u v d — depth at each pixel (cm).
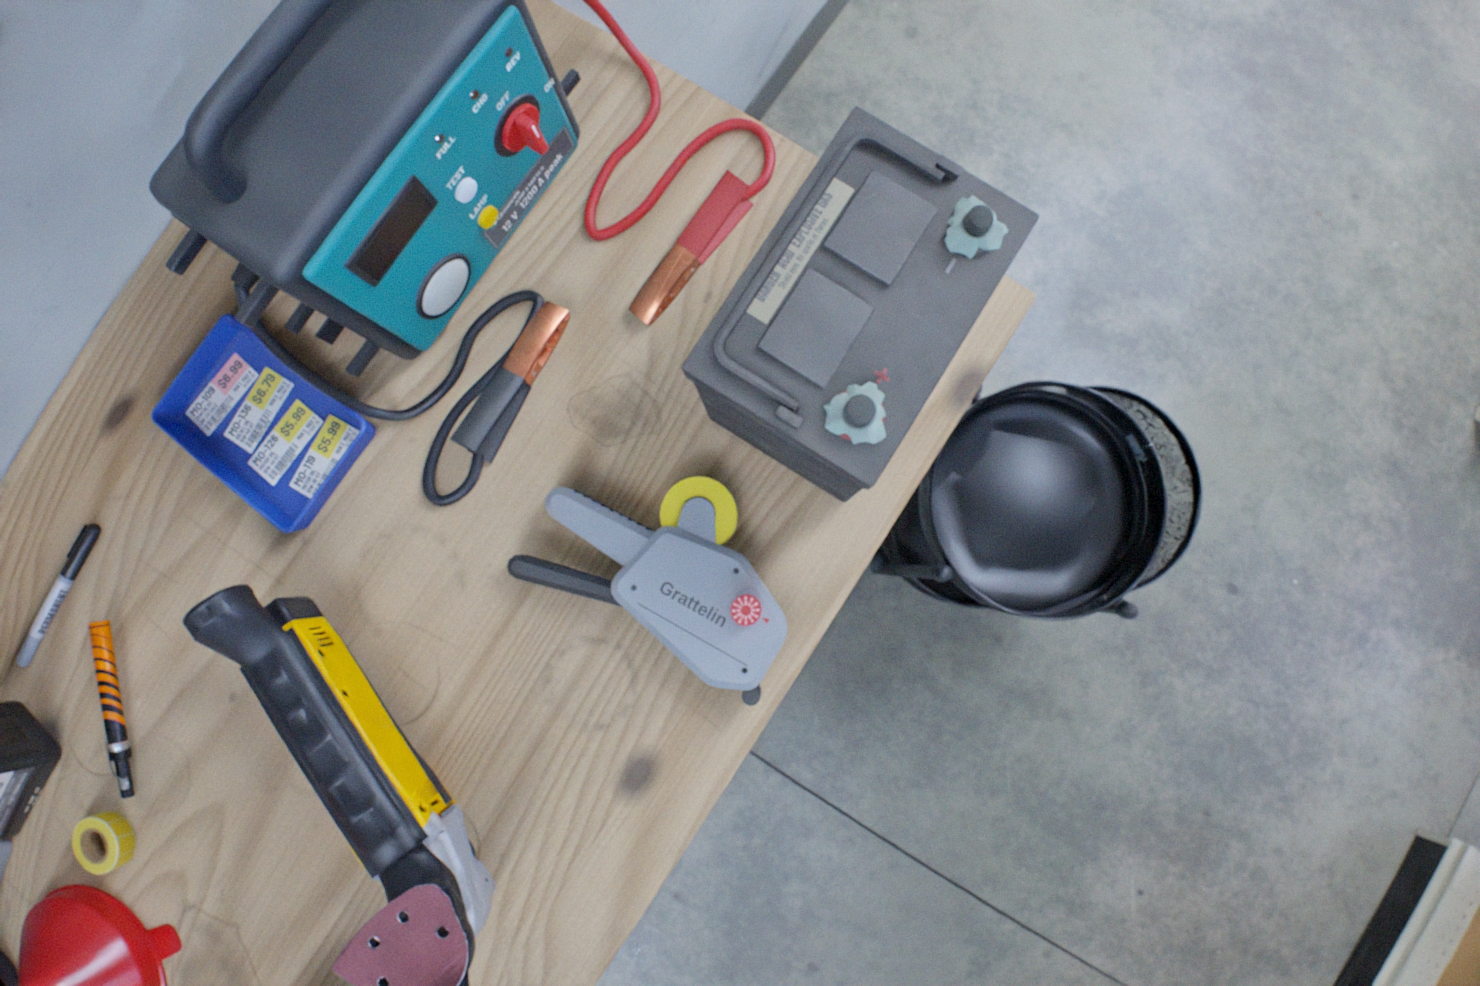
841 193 48.0
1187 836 142.6
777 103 158.4
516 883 58.2
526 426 62.5
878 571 143.5
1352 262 157.7
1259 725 145.5
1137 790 143.5
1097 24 162.7
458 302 61.1
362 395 62.5
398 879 50.7
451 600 60.7
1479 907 125.7
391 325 54.8
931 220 47.7
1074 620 147.1
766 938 138.7
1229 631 147.5
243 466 61.3
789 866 140.4
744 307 46.3
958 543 103.4
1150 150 159.3
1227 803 143.5
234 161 43.9
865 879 140.4
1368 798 144.1
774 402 46.3
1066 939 139.8
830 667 144.9
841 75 159.5
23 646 57.9
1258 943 140.2
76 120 42.9
